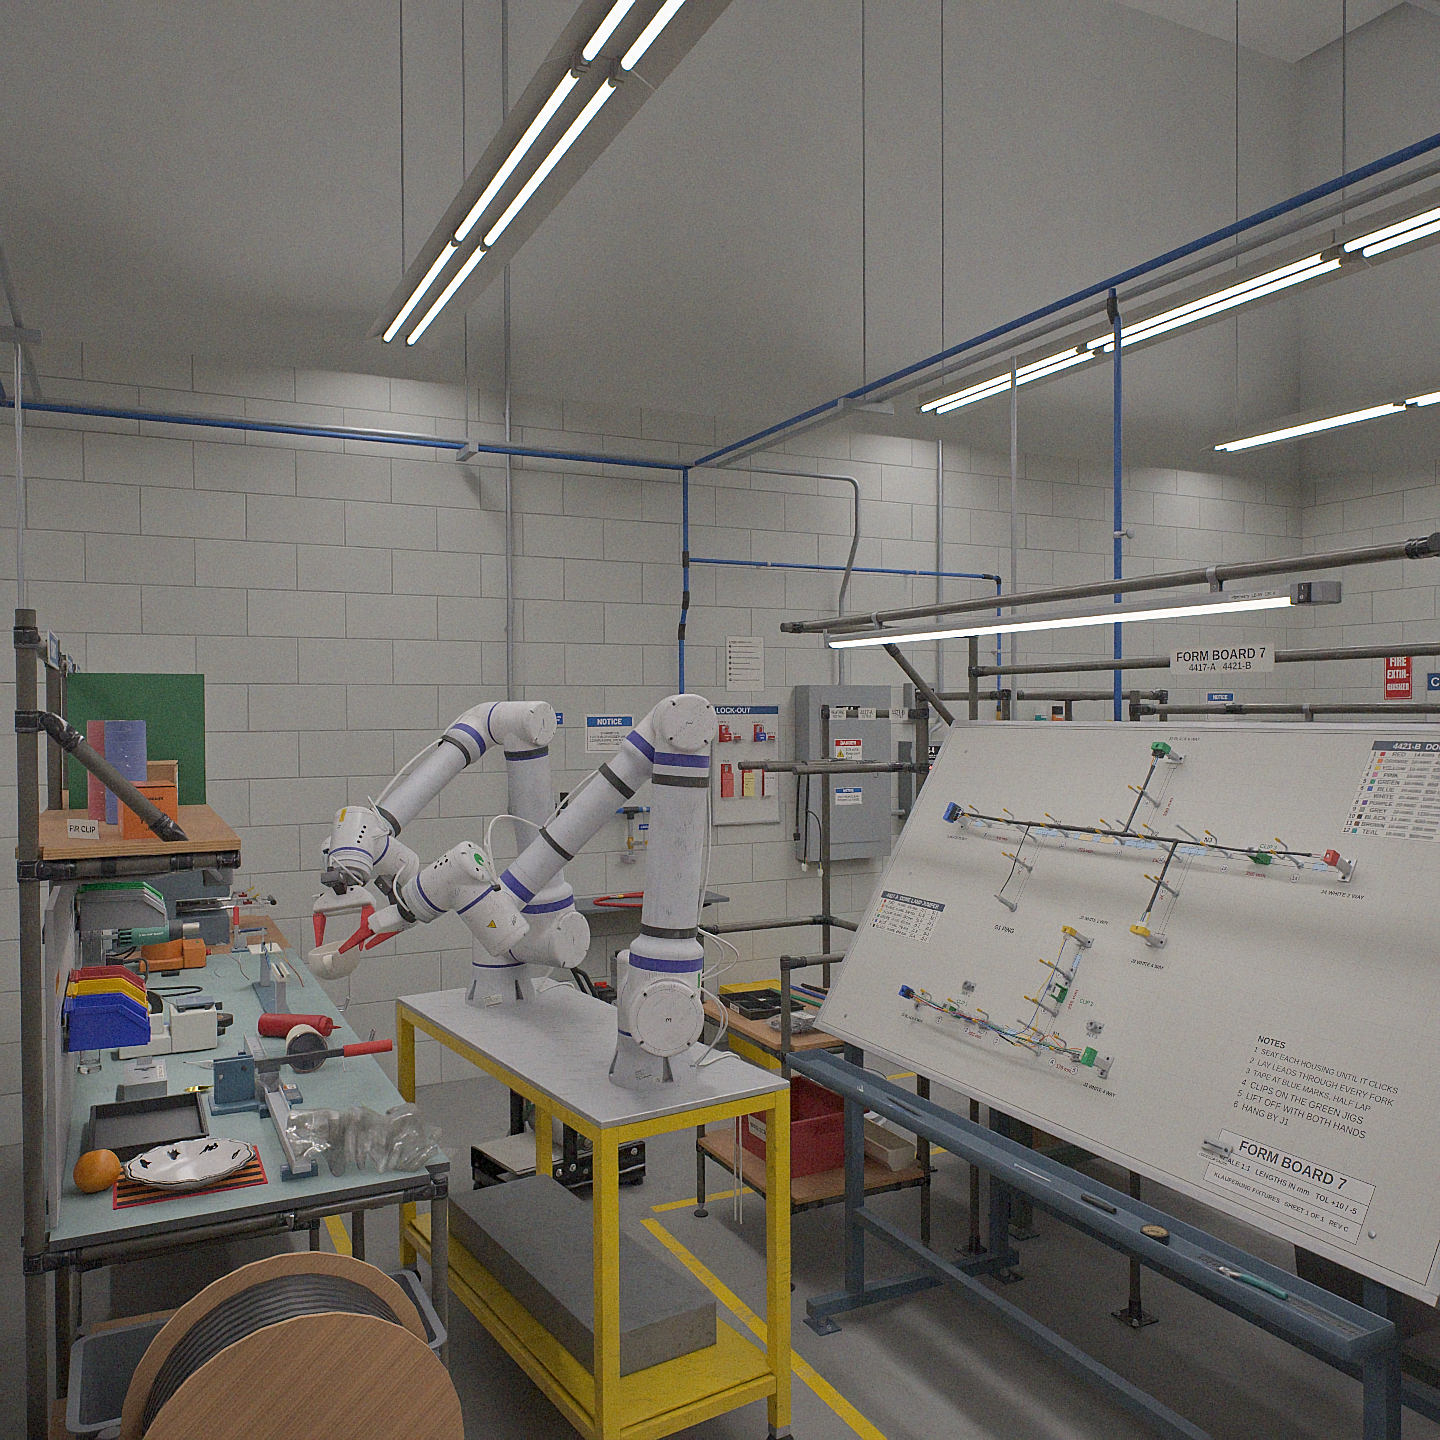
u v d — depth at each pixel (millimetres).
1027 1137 3843
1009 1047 2765
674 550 5967
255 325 5156
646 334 5972
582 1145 4111
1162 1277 3569
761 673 6193
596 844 5800
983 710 6845
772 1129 2674
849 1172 3324
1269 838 2476
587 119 3191
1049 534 7048
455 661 5481
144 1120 2344
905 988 3062
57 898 1980
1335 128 7861
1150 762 2865
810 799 6164
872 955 3361
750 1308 3397
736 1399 2615
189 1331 1479
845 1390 2985
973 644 3696
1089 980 2673
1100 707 7243
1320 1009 2192
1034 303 7080
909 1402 2932
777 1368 2673
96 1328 2546
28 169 4772
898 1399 2945
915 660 6629
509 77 5644
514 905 2502
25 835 1803
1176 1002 2455
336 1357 1397
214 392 5013
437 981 5462
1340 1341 1808
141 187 4953
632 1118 2462
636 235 5942
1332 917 2267
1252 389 7915
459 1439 1463
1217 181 7747
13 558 4695
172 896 4079
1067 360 5495
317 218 5265
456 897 2427
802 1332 3265
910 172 6672
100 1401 1808
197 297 5053
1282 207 2844
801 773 3630
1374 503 7564
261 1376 1360
